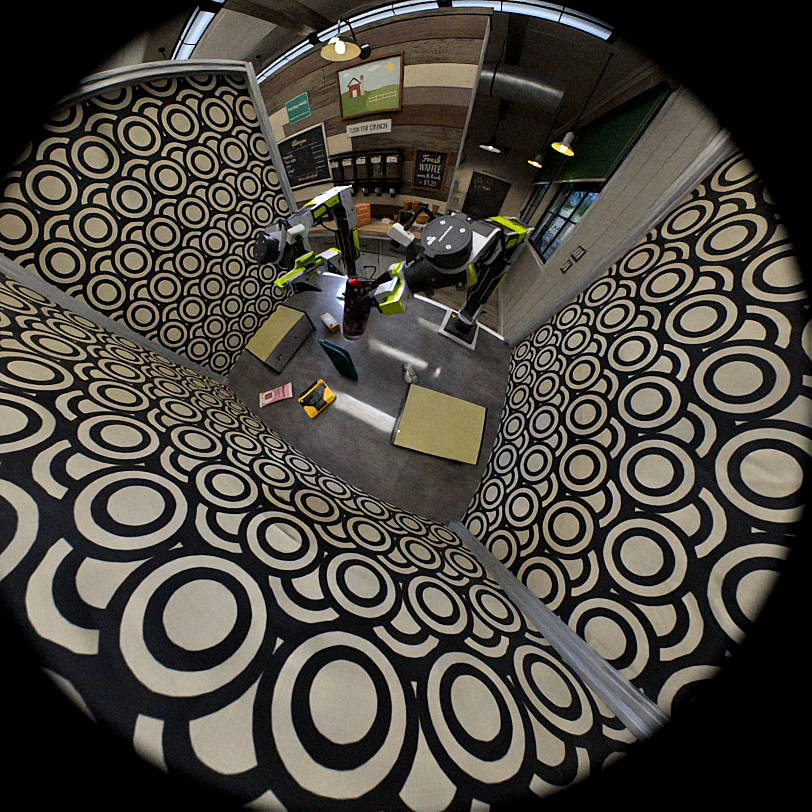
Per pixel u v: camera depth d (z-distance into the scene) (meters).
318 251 1.184
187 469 0.107
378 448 0.482
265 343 0.476
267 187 0.214
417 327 0.618
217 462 0.166
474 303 0.427
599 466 0.109
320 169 0.565
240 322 0.516
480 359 0.577
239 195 0.171
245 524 0.112
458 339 0.585
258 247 0.184
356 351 0.583
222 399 0.391
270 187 0.221
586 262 0.334
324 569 0.113
